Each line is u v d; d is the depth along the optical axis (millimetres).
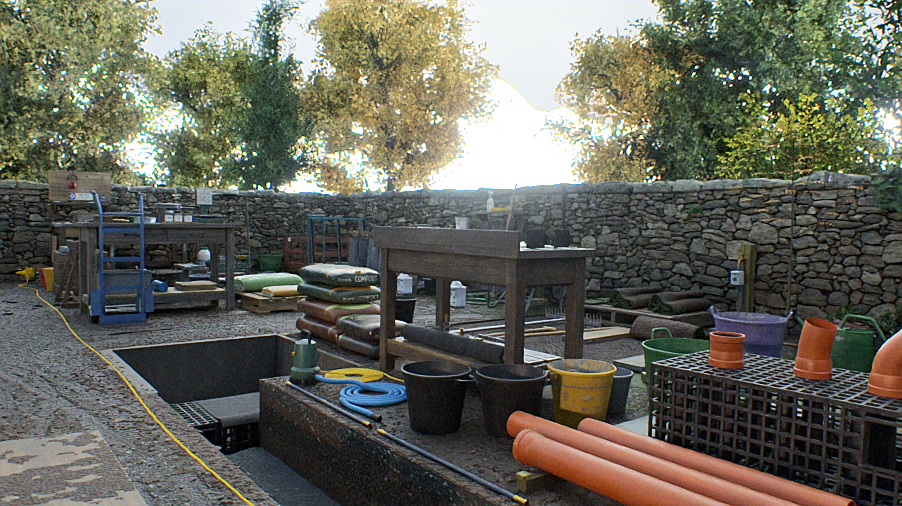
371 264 9325
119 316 5574
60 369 3856
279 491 3147
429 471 2442
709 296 6315
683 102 30989
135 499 2104
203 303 6919
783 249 5763
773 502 1831
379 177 39864
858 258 5318
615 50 34472
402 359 4367
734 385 2373
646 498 1947
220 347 4916
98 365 3980
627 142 33569
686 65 34434
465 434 2860
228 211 10855
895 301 5079
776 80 28658
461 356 3544
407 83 37791
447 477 2370
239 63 39403
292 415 3408
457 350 3568
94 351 4370
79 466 2353
